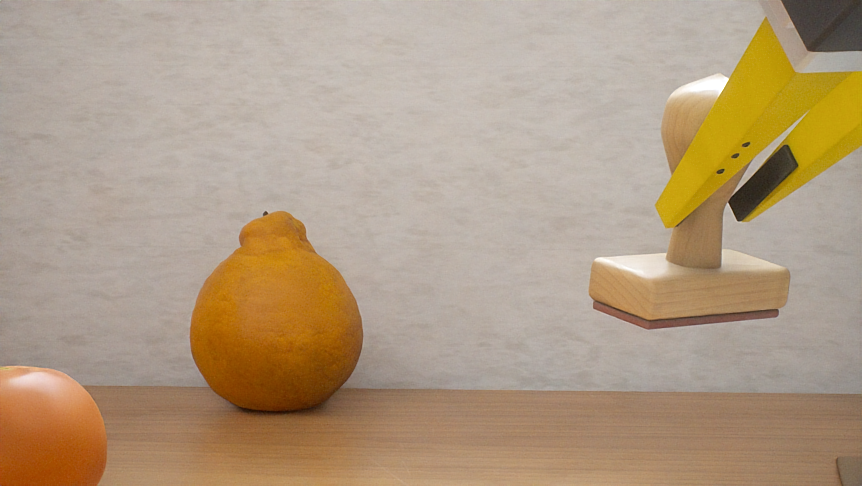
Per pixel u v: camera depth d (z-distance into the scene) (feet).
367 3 3.335
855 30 2.034
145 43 3.361
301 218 3.372
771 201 2.422
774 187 2.401
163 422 3.066
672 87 3.319
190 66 3.360
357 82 3.347
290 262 3.109
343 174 3.362
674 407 3.180
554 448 2.889
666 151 2.402
